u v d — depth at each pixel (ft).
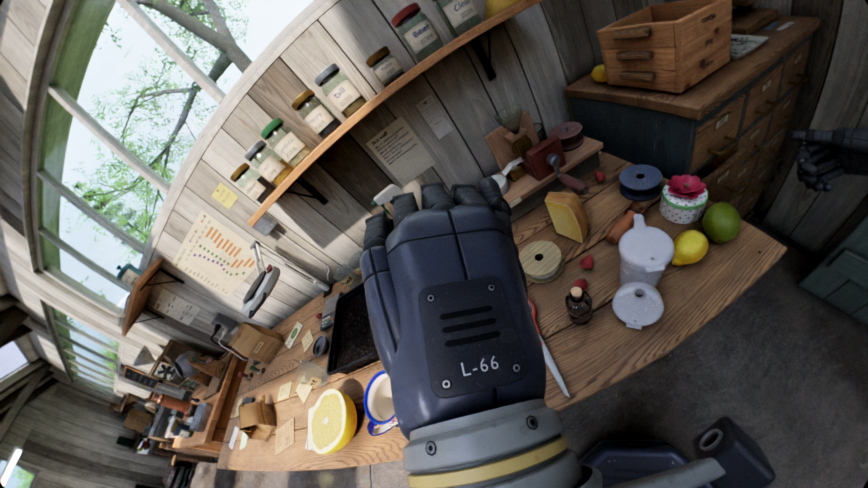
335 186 2.257
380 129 2.002
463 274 0.284
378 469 3.168
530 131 1.678
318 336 2.431
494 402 0.204
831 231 1.021
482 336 0.237
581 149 1.569
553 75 1.926
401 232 0.325
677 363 2.006
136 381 4.154
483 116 2.105
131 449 5.083
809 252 1.363
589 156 1.545
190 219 2.028
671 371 2.002
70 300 2.037
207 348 3.613
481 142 2.278
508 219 0.456
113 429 4.896
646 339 0.838
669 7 0.943
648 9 1.081
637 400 2.057
